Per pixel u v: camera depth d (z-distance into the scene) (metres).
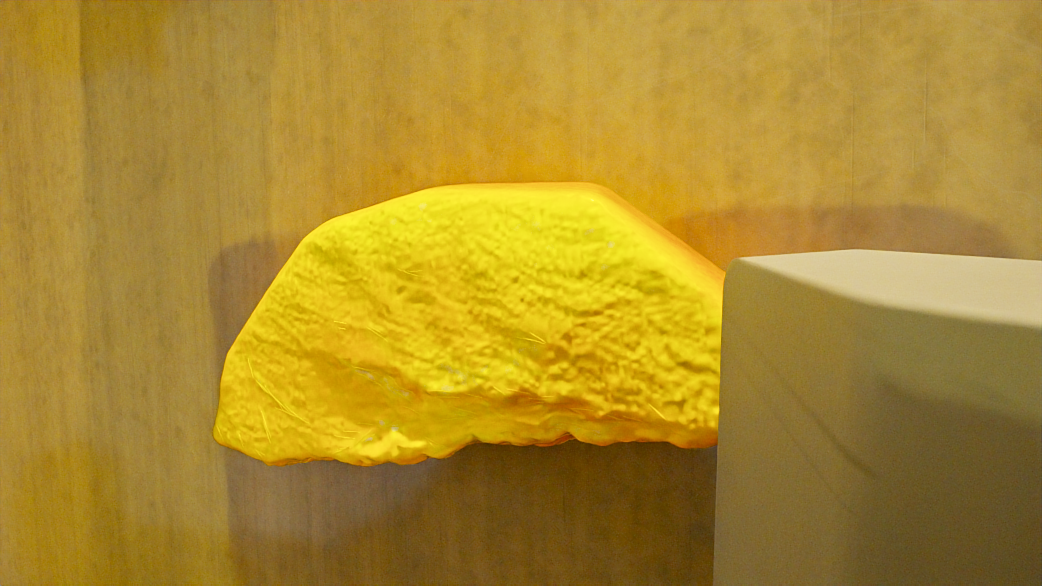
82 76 0.169
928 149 0.088
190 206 0.154
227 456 0.154
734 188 0.100
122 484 0.173
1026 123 0.083
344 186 0.133
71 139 0.173
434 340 0.107
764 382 0.064
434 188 0.107
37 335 0.186
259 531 0.151
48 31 0.174
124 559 0.175
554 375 0.098
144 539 0.171
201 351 0.156
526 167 0.115
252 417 0.128
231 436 0.131
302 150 0.138
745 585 0.073
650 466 0.109
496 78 0.116
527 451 0.119
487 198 0.101
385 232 0.110
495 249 0.101
